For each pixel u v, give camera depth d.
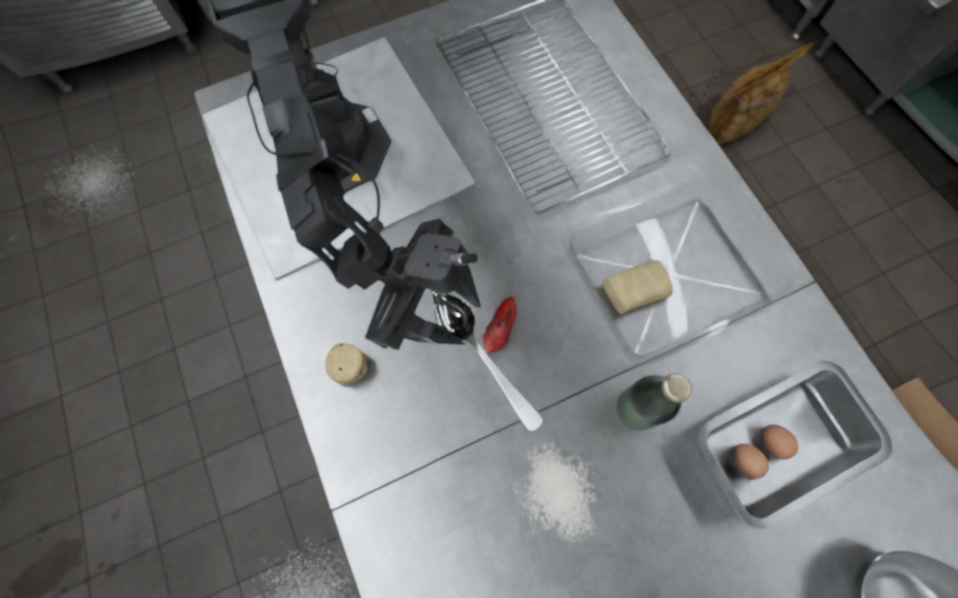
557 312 0.915
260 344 1.834
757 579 0.772
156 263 1.943
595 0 1.156
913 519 0.798
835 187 2.019
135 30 2.034
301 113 0.535
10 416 1.760
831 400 0.839
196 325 1.860
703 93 2.173
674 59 2.235
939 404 1.727
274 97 0.545
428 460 0.834
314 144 0.492
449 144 1.024
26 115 2.173
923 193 2.006
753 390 0.866
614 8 1.147
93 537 1.630
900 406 0.854
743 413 0.815
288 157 0.514
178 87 2.218
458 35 1.126
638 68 1.091
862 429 0.802
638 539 0.793
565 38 1.120
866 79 2.191
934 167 2.043
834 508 0.803
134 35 2.050
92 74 2.246
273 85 0.550
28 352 1.833
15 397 1.781
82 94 2.211
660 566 0.780
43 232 1.992
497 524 0.802
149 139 2.130
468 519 0.805
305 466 1.696
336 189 0.516
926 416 1.716
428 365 0.885
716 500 0.810
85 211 2.021
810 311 0.910
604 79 1.082
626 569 0.779
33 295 1.906
